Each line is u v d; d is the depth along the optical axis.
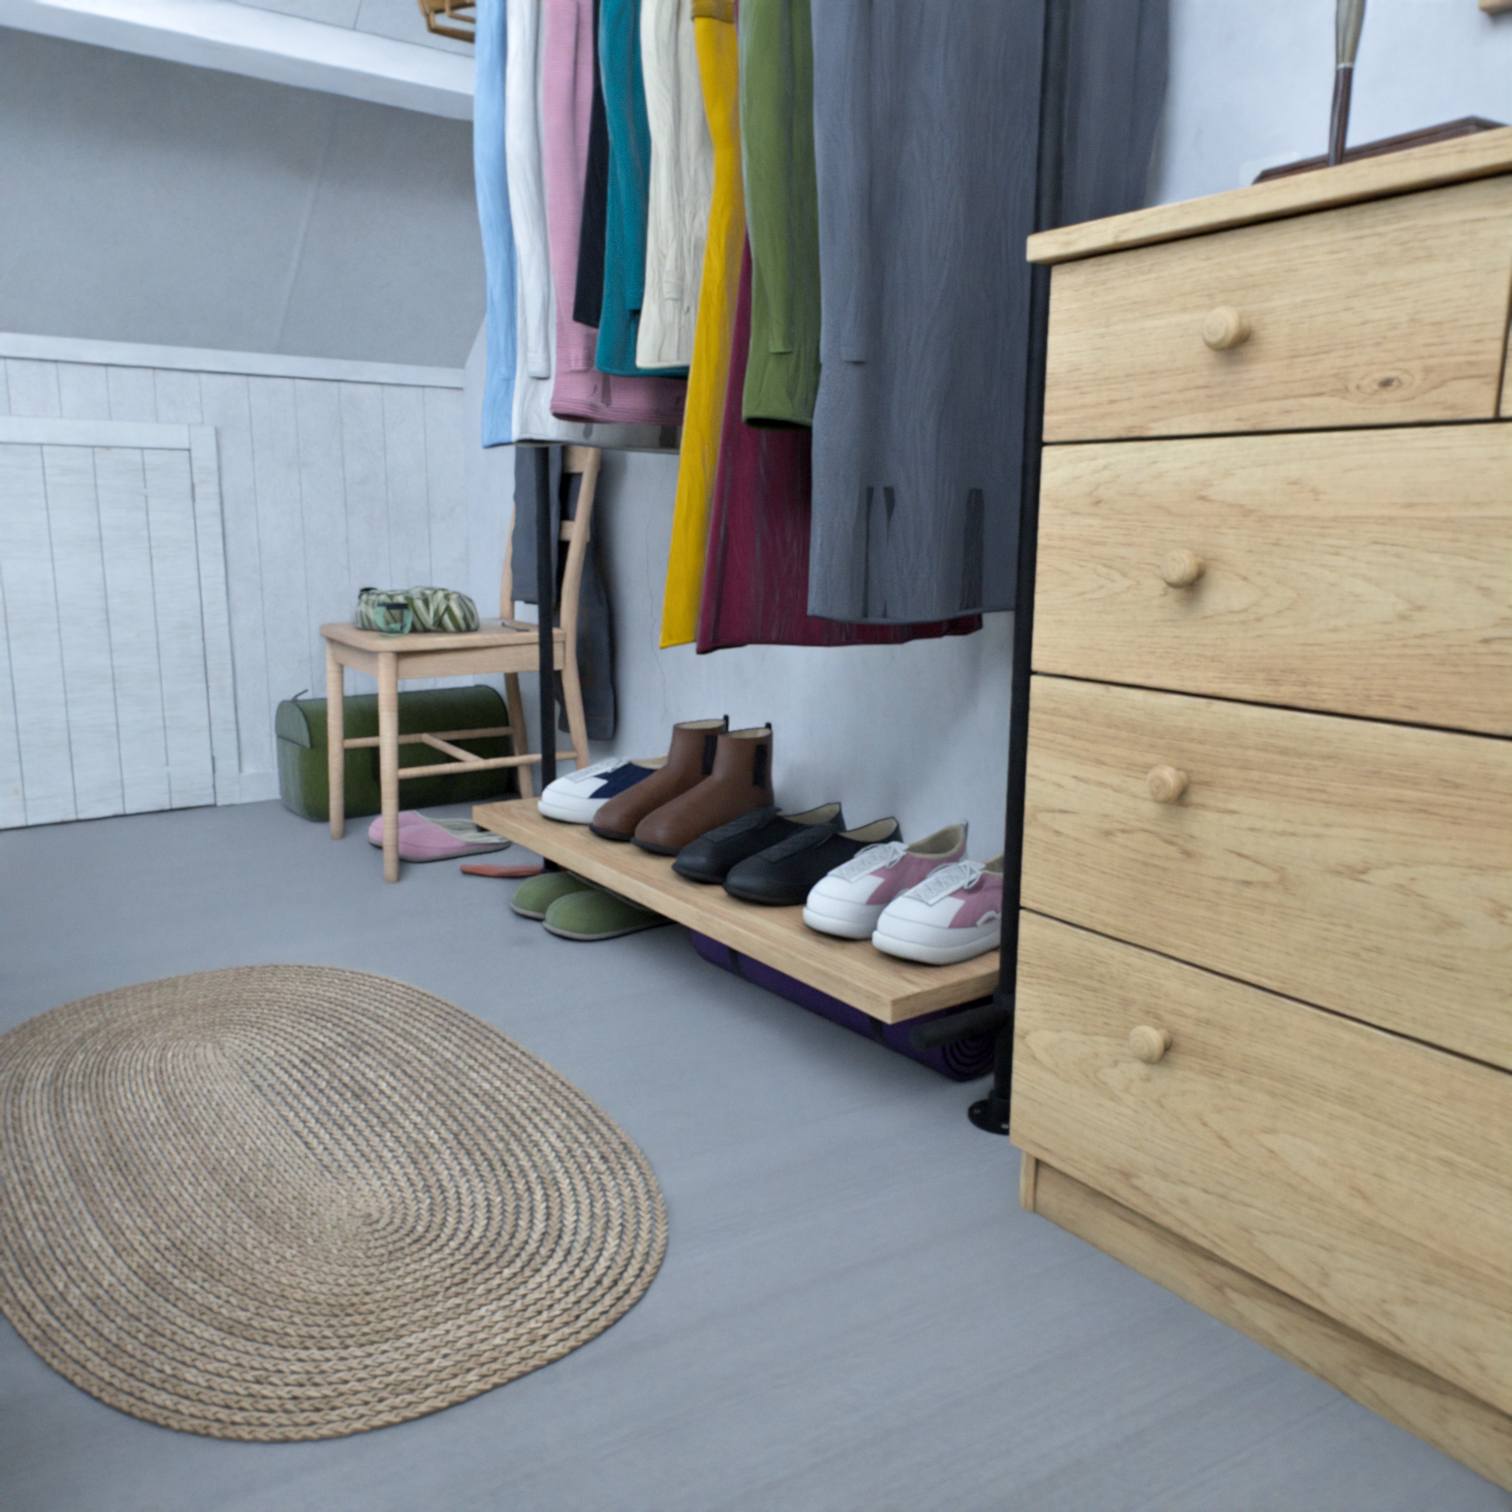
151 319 2.712
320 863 2.522
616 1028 1.733
